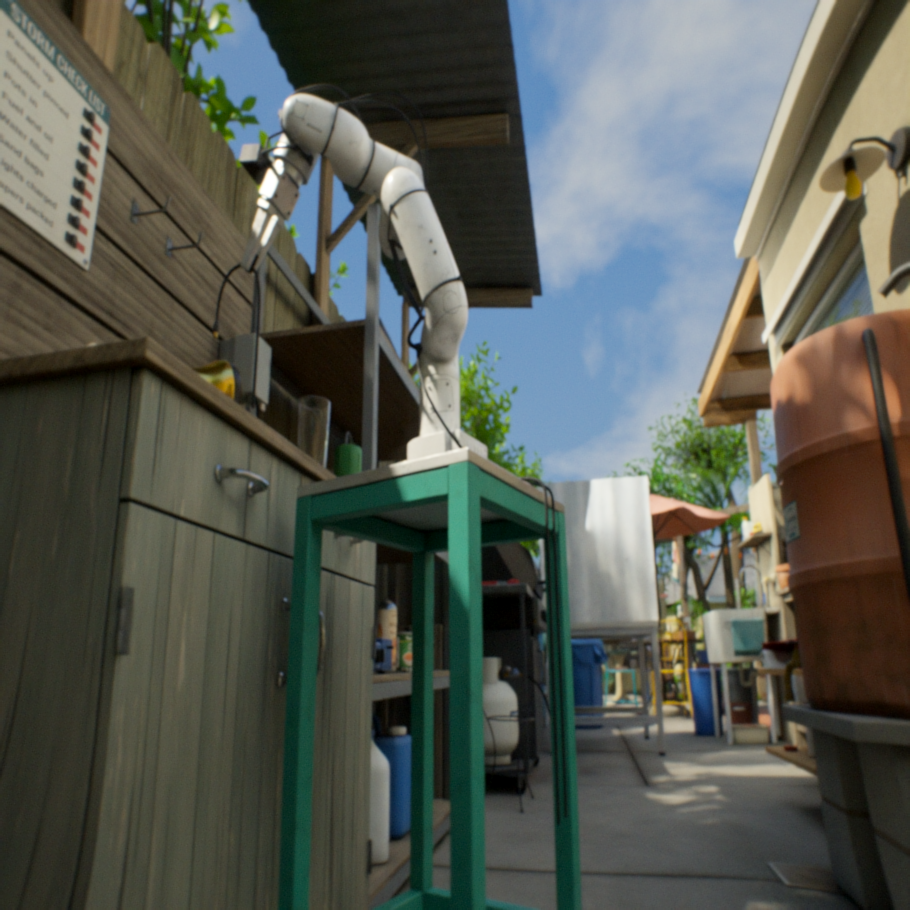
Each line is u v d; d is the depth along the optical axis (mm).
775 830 2408
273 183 1153
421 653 1253
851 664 1586
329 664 1237
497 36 2149
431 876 1182
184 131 1685
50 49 1111
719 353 5048
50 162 1088
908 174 2160
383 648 1883
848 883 1763
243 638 929
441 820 2251
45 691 677
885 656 1524
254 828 928
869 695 1543
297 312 2352
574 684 6451
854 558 1597
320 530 1022
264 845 954
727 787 3255
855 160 2232
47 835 640
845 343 1695
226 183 1894
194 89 4506
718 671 5602
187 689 790
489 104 2441
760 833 2372
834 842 1822
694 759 4236
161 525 758
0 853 647
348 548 1368
